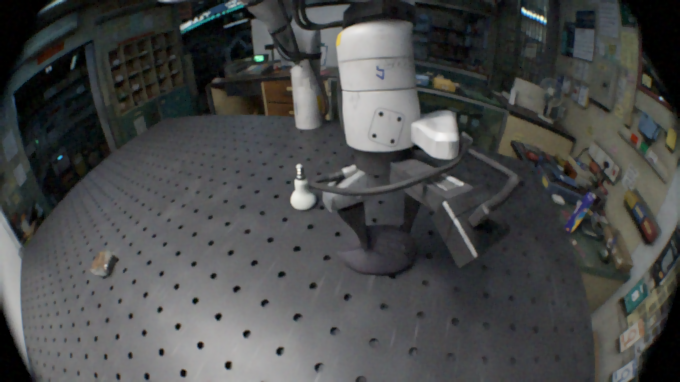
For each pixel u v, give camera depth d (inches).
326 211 16.28
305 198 15.97
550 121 34.99
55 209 16.54
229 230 14.86
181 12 76.96
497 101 41.65
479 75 115.65
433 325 9.60
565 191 22.43
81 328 6.31
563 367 5.28
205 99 209.75
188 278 11.61
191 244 13.73
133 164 24.58
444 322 9.64
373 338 9.43
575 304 8.00
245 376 7.69
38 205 27.33
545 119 35.68
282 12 13.44
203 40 225.39
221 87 69.62
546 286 9.85
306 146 24.18
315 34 20.63
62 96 63.16
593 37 13.97
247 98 84.62
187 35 197.85
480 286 10.95
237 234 14.59
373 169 8.28
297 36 20.55
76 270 9.83
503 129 41.15
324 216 15.89
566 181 23.12
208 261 12.74
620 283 11.09
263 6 13.14
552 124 35.75
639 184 9.94
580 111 28.21
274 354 8.73
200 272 12.05
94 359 5.22
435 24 170.69
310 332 9.70
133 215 15.94
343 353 8.87
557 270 10.52
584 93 23.87
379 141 7.32
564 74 32.45
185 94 94.95
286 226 15.19
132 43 54.92
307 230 14.90
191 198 17.73
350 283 11.85
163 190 18.88
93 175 23.94
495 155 23.41
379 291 11.40
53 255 9.93
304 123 27.47
